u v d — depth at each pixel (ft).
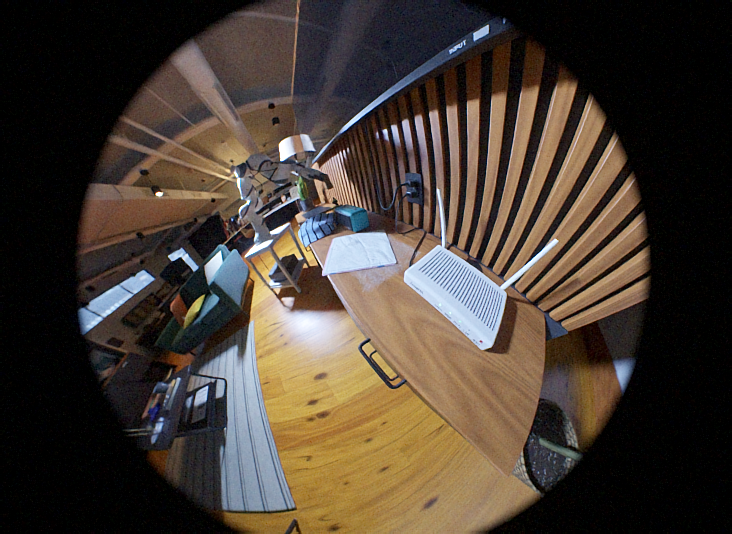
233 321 2.834
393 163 1.056
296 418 0.883
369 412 1.068
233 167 3.552
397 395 1.255
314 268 4.214
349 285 0.954
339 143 1.427
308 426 0.790
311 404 1.187
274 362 1.856
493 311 0.397
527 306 0.324
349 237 1.491
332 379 1.650
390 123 0.648
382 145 0.963
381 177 1.423
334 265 1.150
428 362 0.449
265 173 1.372
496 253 0.633
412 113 0.415
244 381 1.229
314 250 1.456
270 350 2.100
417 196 1.107
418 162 0.850
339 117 0.676
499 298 0.426
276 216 11.322
